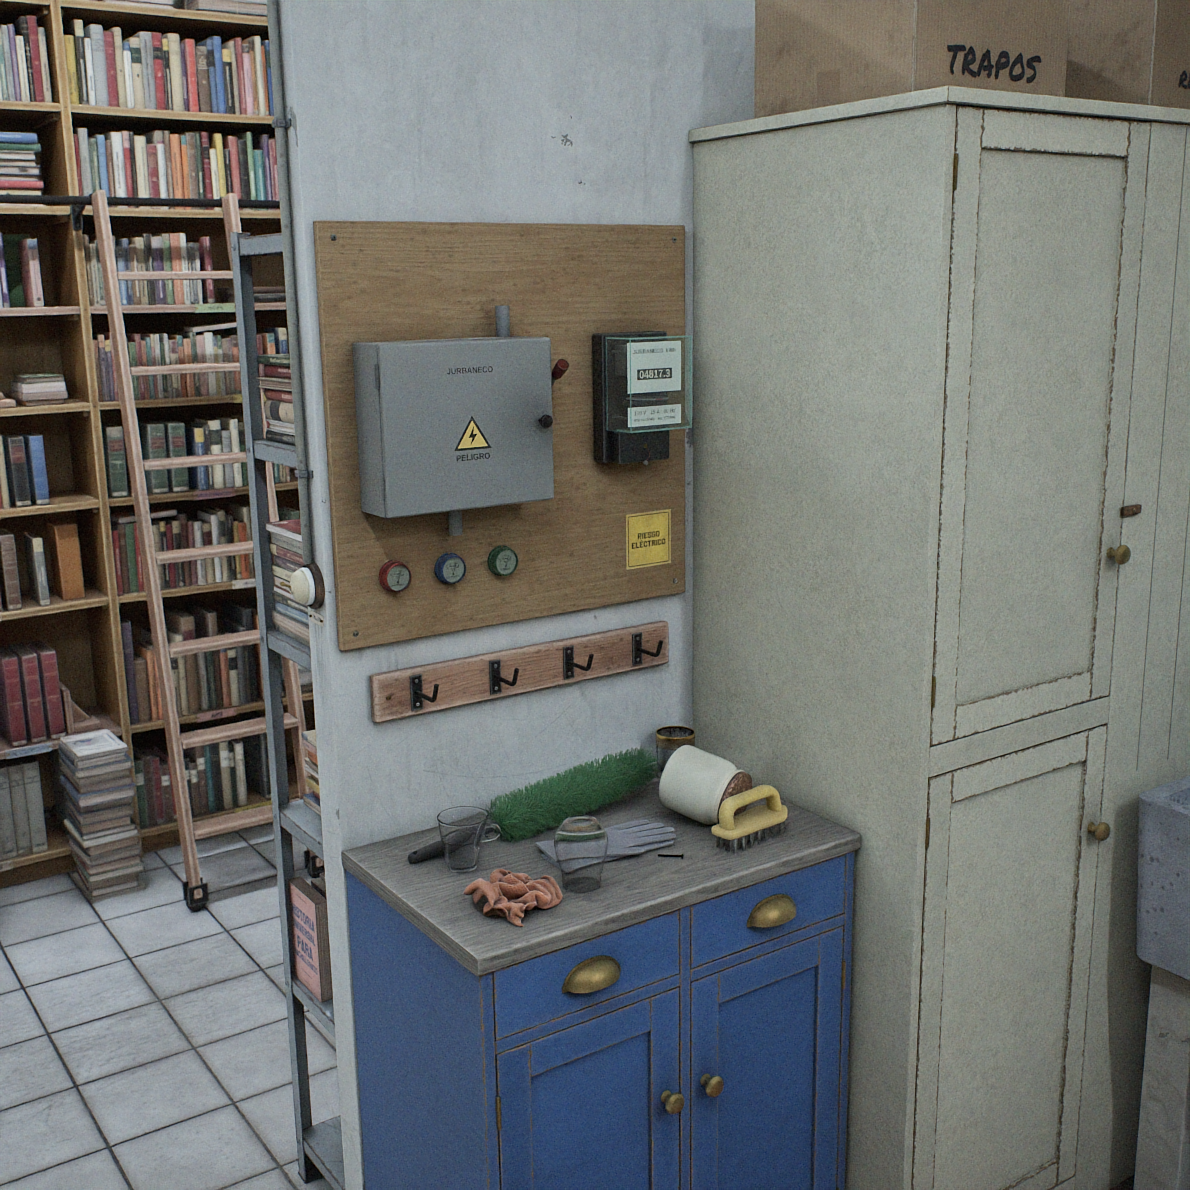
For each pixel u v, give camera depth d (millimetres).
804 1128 2398
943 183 1989
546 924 2014
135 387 4215
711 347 2481
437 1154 2147
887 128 2063
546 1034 2016
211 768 4576
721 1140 2283
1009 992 2453
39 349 4306
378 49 2086
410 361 2079
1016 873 2402
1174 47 2427
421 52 2126
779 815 2315
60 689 4310
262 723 4164
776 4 2264
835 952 2350
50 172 4132
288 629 2508
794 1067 2355
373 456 2118
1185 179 2310
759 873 2202
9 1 3817
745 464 2447
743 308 2393
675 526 2556
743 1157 2322
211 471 4396
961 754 2244
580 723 2535
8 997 3593
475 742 2411
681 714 2672
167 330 4520
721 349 2459
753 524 2452
